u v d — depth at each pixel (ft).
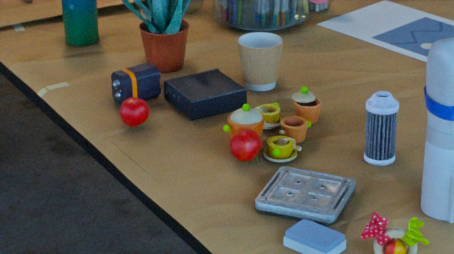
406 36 8.884
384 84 8.003
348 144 7.112
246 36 7.947
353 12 9.420
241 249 5.954
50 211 12.200
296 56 8.515
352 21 9.213
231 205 6.394
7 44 8.789
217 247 6.018
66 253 11.401
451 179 6.083
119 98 7.652
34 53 8.607
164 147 7.089
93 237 11.688
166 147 7.088
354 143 7.124
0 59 8.587
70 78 8.143
